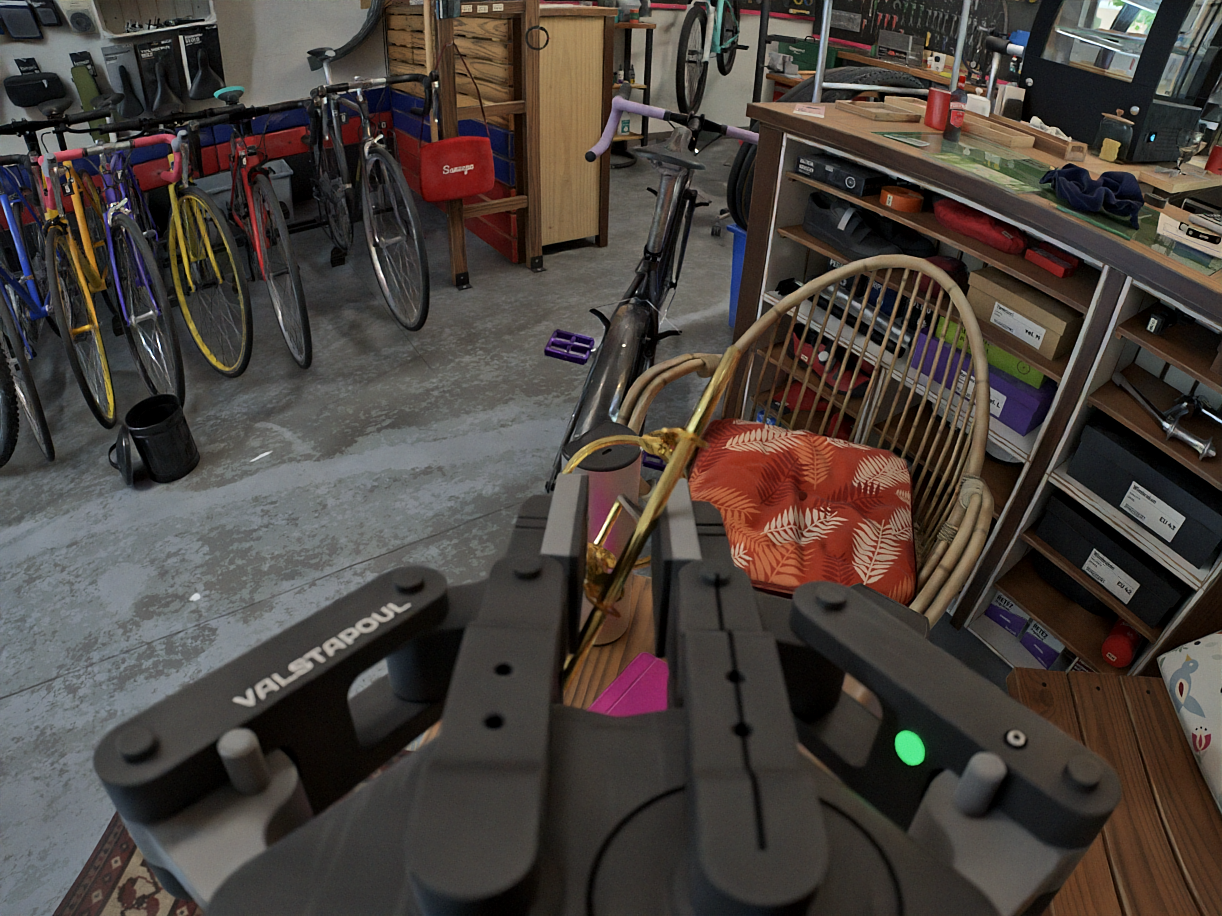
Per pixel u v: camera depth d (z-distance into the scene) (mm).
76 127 2787
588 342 1523
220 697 78
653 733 80
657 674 560
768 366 1856
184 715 74
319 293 2726
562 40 2501
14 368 1849
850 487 1134
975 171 1094
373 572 1548
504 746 69
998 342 1180
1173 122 1695
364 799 68
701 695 78
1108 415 1101
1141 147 1624
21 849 932
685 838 65
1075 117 1715
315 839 62
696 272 2983
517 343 2415
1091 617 1260
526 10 2261
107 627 1341
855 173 1368
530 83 2447
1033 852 66
